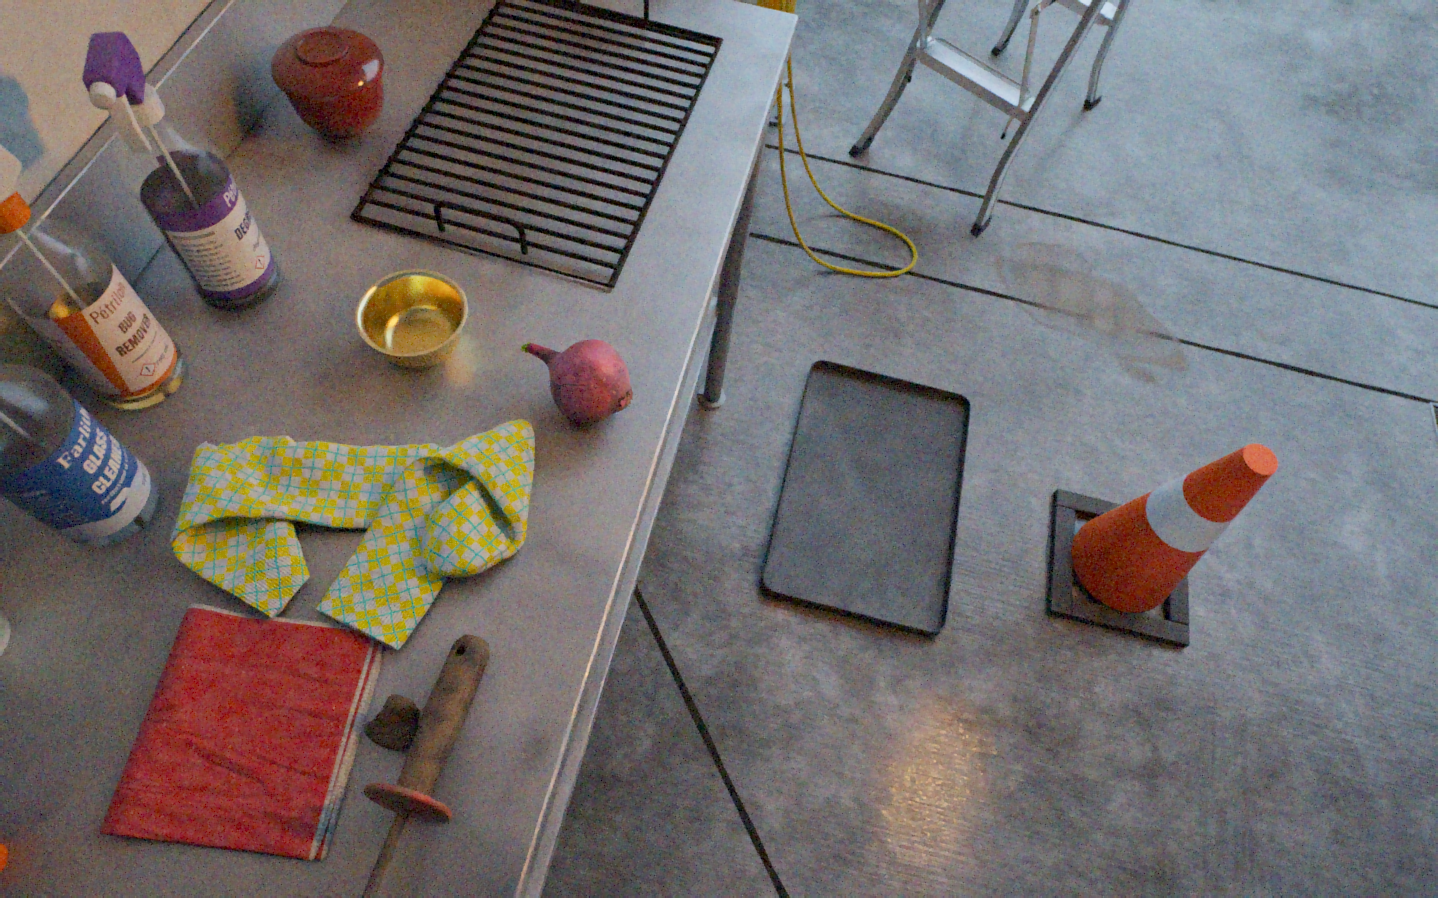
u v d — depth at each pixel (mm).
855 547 1720
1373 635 1722
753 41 1082
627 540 743
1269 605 1735
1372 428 1974
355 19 1044
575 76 1024
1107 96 2479
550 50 1025
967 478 1822
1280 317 2117
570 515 750
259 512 702
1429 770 1597
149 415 763
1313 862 1500
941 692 1595
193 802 611
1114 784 1538
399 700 636
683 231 918
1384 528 1847
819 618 1647
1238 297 2138
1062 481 1837
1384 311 2155
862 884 1427
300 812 612
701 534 1712
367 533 717
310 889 596
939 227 2168
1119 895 1449
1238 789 1551
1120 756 1563
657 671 1573
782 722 1546
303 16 980
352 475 741
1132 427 1920
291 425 770
